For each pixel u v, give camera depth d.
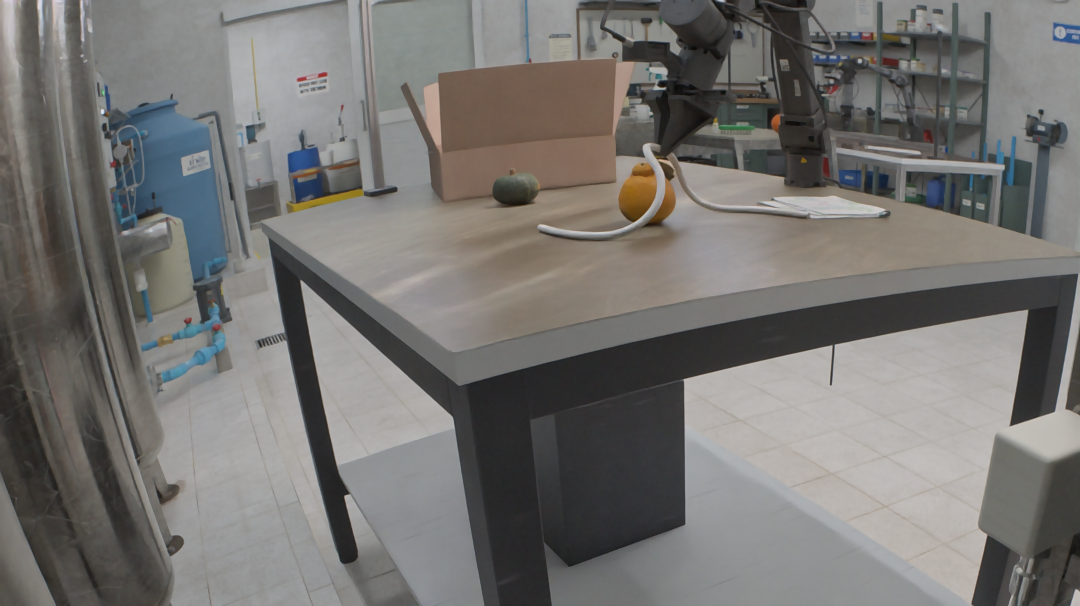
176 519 1.776
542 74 1.104
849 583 1.343
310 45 6.772
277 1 4.175
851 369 2.800
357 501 1.615
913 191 5.647
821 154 1.210
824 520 1.505
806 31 1.018
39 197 0.695
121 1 3.506
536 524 0.672
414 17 4.868
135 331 1.484
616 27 5.720
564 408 0.629
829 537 1.458
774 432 2.361
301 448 2.406
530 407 0.612
